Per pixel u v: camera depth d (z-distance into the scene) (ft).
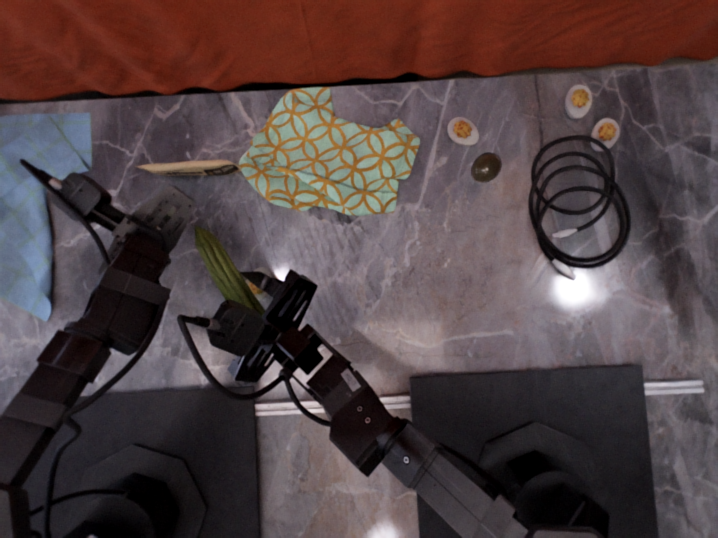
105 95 3.974
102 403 2.391
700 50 2.490
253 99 2.574
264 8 1.910
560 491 2.075
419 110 2.565
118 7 1.865
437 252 2.515
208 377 1.305
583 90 2.465
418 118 2.562
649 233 2.515
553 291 2.499
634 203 2.525
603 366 2.472
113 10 1.874
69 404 1.345
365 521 2.430
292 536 2.428
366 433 1.417
